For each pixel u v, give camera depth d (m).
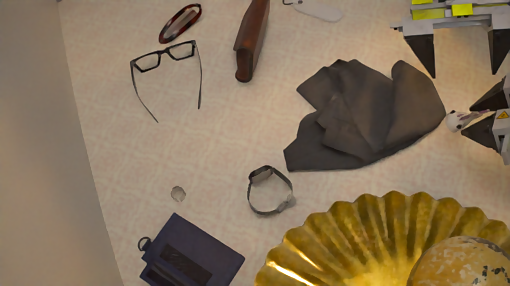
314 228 0.530
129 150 0.662
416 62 0.683
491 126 0.479
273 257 0.512
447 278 0.365
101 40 0.807
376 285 0.508
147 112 0.696
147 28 0.805
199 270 0.531
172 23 0.767
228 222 0.581
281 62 0.716
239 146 0.641
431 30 0.530
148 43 0.782
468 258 0.365
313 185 0.593
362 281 0.513
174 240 0.556
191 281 0.525
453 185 0.565
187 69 0.734
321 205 0.577
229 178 0.615
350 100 0.636
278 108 0.668
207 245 0.549
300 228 0.524
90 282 0.440
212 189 0.609
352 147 0.593
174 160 0.642
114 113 0.705
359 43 0.718
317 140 0.625
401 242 0.526
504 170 0.565
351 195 0.579
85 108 0.720
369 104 0.634
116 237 0.588
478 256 0.363
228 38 0.761
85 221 0.518
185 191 0.613
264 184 0.604
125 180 0.634
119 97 0.722
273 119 0.658
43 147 0.478
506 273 0.349
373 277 0.514
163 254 0.547
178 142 0.658
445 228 0.517
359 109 0.630
